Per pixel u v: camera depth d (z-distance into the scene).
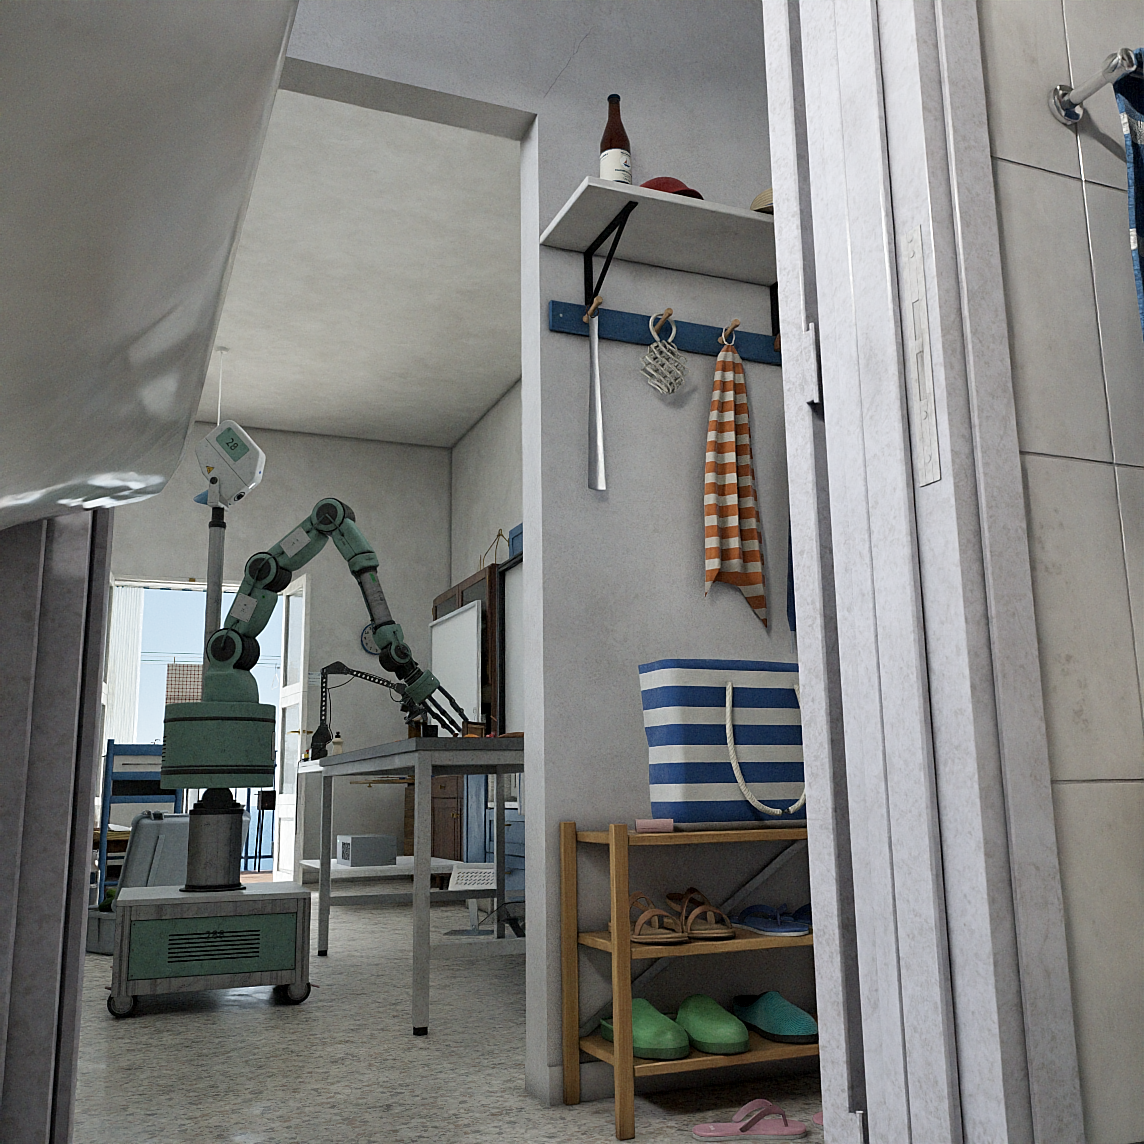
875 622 1.069
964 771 0.963
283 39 0.283
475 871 5.078
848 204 1.148
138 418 0.464
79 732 0.737
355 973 3.859
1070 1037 0.924
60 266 0.297
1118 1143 0.934
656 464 2.559
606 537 2.475
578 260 2.579
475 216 5.381
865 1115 1.093
